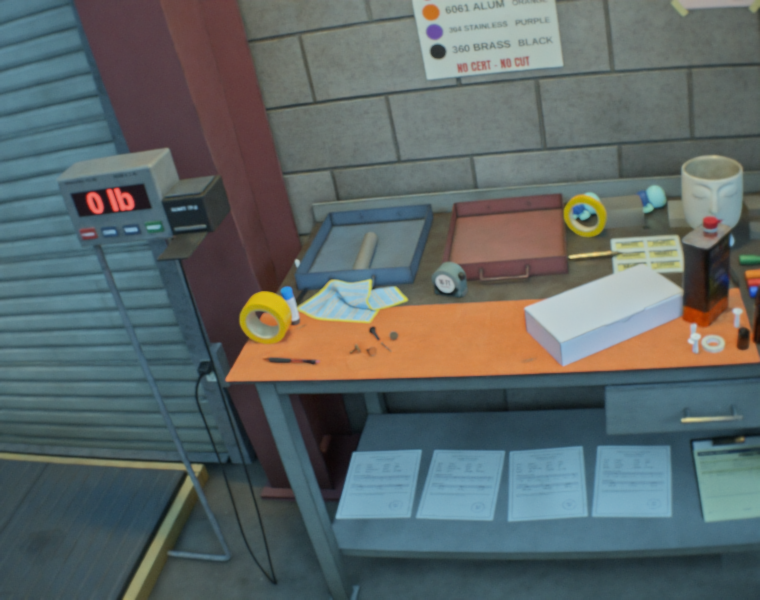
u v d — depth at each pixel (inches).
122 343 106.43
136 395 110.30
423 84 83.16
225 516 103.14
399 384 68.03
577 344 61.67
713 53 74.15
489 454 93.07
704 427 63.13
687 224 76.57
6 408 119.45
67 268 101.30
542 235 80.67
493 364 64.34
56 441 120.42
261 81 86.84
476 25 78.36
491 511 85.26
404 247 84.25
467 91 82.59
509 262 74.30
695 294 61.45
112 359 108.35
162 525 100.26
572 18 75.89
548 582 83.92
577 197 77.49
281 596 89.74
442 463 93.42
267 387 71.49
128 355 107.17
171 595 92.50
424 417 101.34
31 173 95.32
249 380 69.24
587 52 77.40
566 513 82.59
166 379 107.24
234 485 108.14
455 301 73.62
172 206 66.63
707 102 77.03
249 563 95.16
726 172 71.23
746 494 78.08
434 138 86.27
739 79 74.84
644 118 79.67
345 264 83.60
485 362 64.79
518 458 91.45
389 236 87.10
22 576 94.53
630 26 74.88
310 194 93.23
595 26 75.77
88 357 109.23
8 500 108.53
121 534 98.96
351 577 90.42
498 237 82.11
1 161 95.73
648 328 63.61
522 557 79.77
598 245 77.09
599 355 62.42
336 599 87.08
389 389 68.56
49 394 114.74
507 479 88.96
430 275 78.55
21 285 104.87
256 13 82.66
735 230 74.28
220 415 107.55
